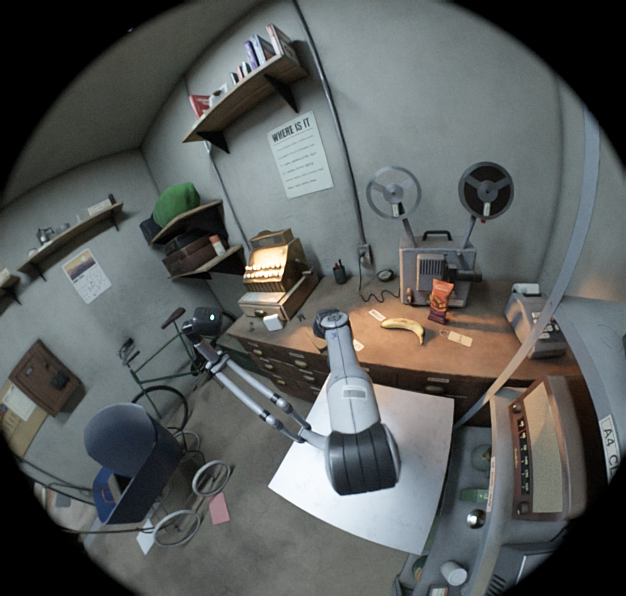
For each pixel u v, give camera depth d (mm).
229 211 1197
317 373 909
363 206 850
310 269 1114
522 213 491
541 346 357
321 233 1055
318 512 332
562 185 290
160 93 520
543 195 382
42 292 518
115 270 1105
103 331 1033
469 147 453
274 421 328
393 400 547
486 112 315
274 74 402
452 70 255
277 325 900
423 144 537
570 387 166
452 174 566
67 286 720
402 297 770
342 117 578
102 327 1025
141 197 1179
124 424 572
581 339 119
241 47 356
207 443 1307
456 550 244
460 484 454
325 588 357
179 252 1112
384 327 727
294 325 913
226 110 563
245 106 593
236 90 435
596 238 193
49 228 472
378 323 767
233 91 435
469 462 507
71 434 594
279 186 939
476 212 404
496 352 475
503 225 577
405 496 313
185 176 1095
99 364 979
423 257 581
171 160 1016
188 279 1818
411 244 609
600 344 90
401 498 312
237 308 2114
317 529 689
